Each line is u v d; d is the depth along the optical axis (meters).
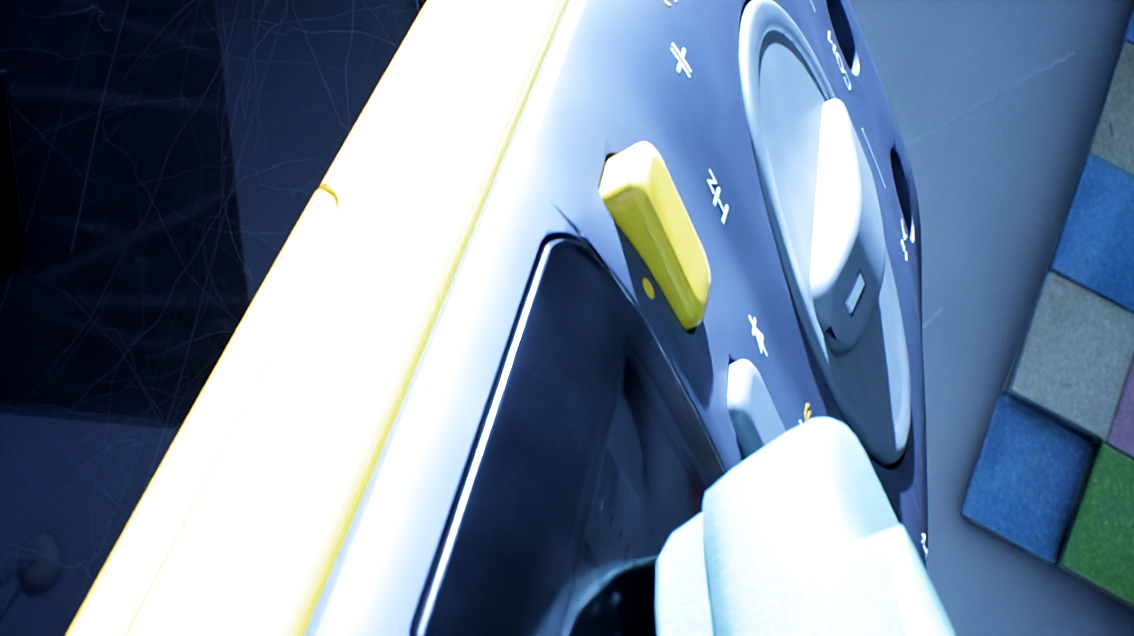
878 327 0.140
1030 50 0.468
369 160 0.101
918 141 0.471
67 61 0.552
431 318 0.079
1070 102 0.463
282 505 0.068
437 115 0.099
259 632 0.061
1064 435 0.438
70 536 0.521
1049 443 0.439
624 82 0.104
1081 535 0.424
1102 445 0.427
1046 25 0.468
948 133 0.469
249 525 0.069
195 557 0.070
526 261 0.084
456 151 0.090
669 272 0.094
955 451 0.453
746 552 0.066
